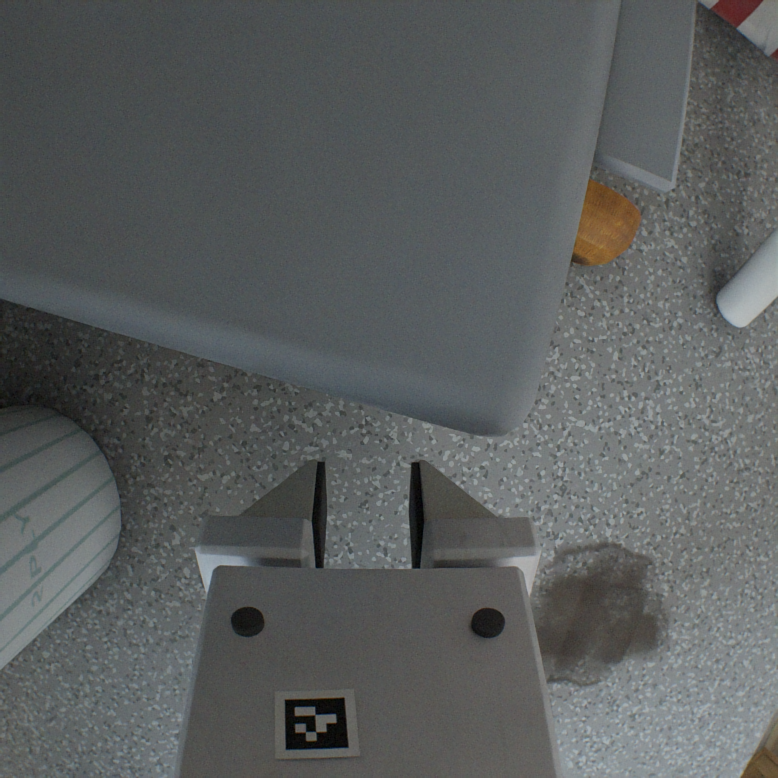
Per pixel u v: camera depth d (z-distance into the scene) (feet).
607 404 1.144
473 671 0.340
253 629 0.356
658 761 1.182
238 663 0.341
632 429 1.149
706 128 1.141
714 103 1.141
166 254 0.391
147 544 1.107
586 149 0.410
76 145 0.384
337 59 0.392
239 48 0.388
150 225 0.389
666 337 1.147
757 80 1.146
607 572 1.152
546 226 0.403
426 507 0.494
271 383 1.110
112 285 0.389
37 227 0.385
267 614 0.373
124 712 1.113
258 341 0.398
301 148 0.393
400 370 0.402
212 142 0.390
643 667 1.169
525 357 0.407
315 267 0.396
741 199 1.149
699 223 1.145
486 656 0.349
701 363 1.153
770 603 1.183
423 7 0.394
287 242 0.395
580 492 1.147
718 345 1.155
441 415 0.415
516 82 0.399
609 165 0.433
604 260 1.020
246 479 1.113
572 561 1.151
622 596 1.159
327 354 0.400
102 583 1.104
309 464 0.549
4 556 0.656
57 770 1.108
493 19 0.397
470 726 0.309
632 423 1.148
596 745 1.170
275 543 0.436
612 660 1.160
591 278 1.136
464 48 0.397
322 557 0.516
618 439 1.148
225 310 0.394
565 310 1.135
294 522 0.454
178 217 0.390
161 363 1.099
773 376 1.165
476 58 0.397
